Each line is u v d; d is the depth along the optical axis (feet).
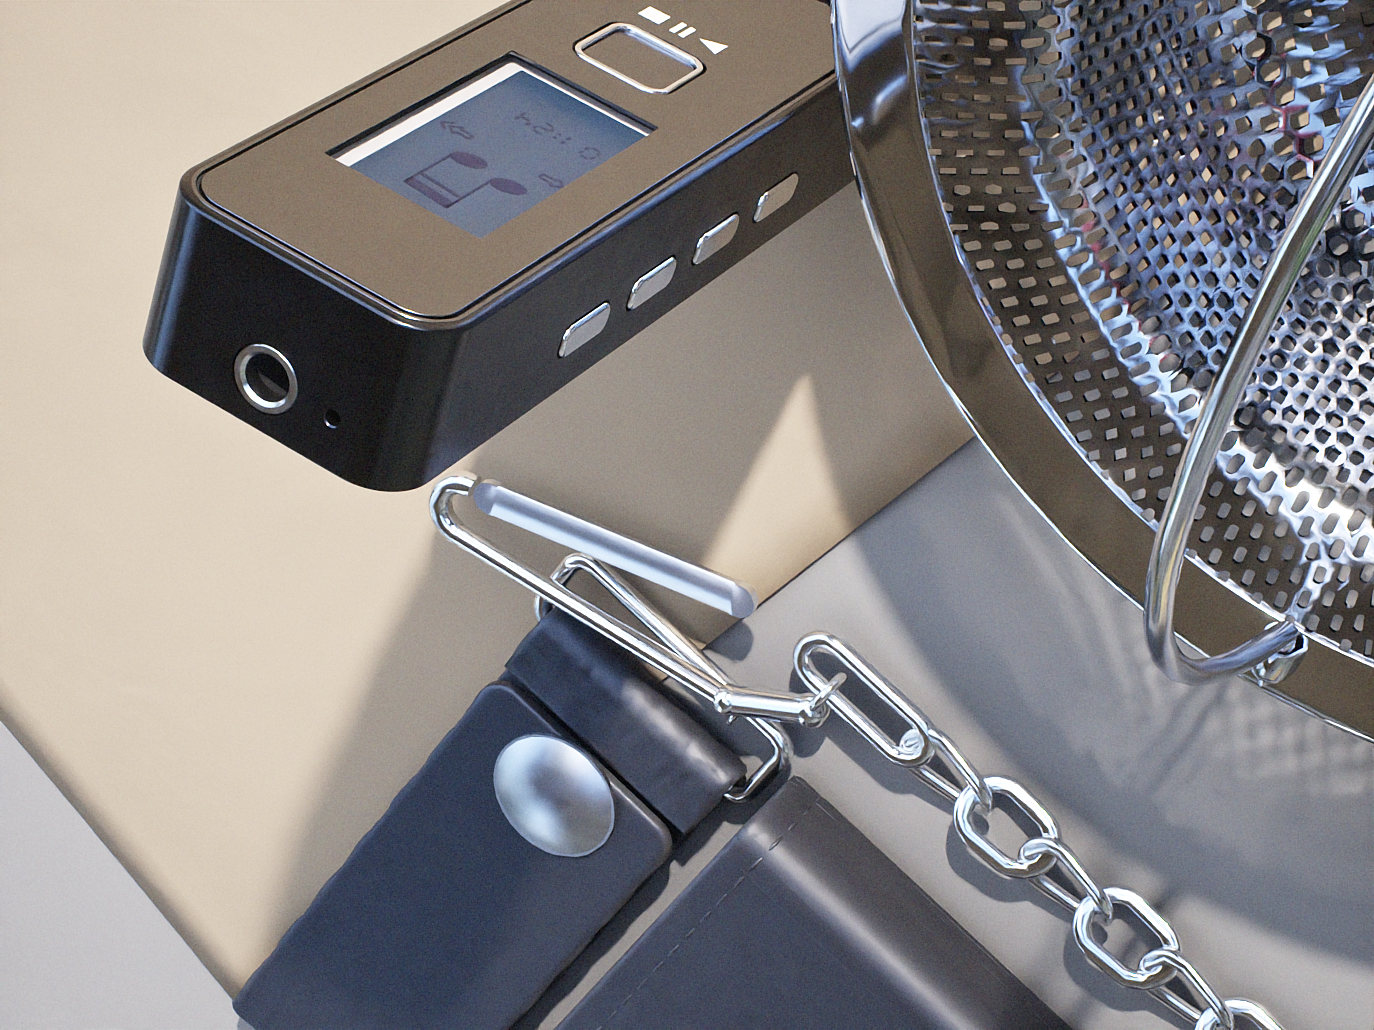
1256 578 0.864
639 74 0.851
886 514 1.037
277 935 1.246
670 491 1.073
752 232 0.876
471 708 1.125
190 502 1.180
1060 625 1.023
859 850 1.074
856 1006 1.066
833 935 1.059
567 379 0.809
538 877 1.141
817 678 1.058
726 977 1.087
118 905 1.286
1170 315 0.857
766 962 1.076
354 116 0.793
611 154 0.822
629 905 1.156
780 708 1.063
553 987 1.190
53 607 1.235
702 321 1.039
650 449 1.070
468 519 1.120
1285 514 0.852
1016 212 0.851
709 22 0.882
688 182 0.813
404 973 1.192
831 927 1.058
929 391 1.009
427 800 1.152
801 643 1.054
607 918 1.134
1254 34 0.895
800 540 1.055
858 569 1.051
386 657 1.163
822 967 1.066
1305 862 1.014
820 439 1.036
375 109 0.799
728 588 1.050
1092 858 1.052
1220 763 1.014
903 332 1.005
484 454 1.105
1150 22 0.867
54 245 1.161
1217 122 0.928
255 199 0.752
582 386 1.073
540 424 1.088
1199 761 1.018
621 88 0.840
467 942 1.171
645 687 1.095
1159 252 0.862
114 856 1.276
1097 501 0.874
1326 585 0.855
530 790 1.117
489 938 1.165
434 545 1.132
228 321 0.753
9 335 1.190
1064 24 0.832
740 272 1.025
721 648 1.091
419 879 1.169
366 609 1.159
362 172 0.784
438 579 1.137
